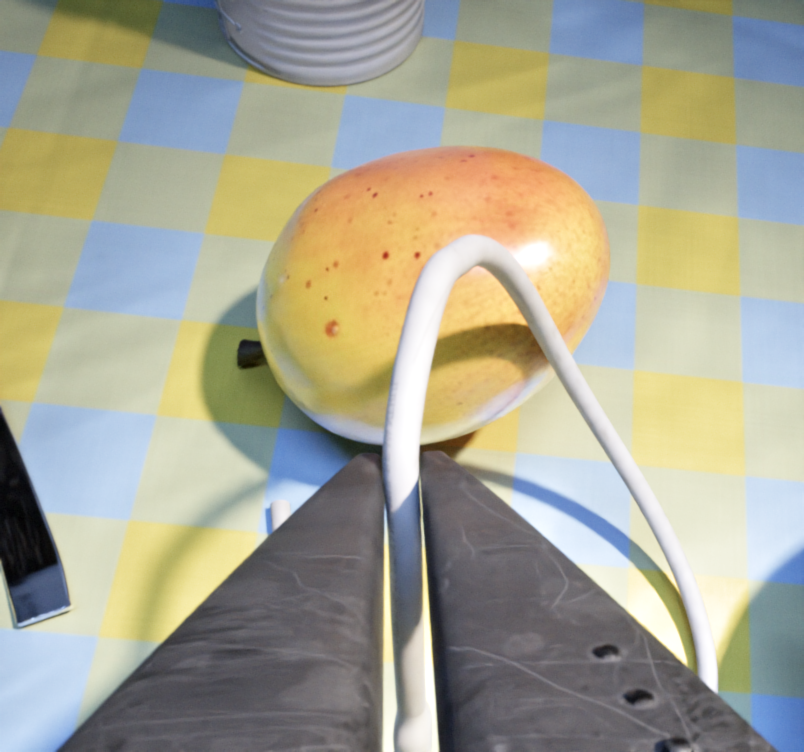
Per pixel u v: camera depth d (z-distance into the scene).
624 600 0.296
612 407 0.324
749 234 0.361
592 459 0.315
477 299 0.236
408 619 0.172
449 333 0.239
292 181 0.348
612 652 0.103
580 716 0.093
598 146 0.371
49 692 0.267
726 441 0.323
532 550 0.129
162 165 0.345
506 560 0.126
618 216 0.358
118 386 0.308
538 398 0.322
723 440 0.323
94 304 0.319
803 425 0.329
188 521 0.292
